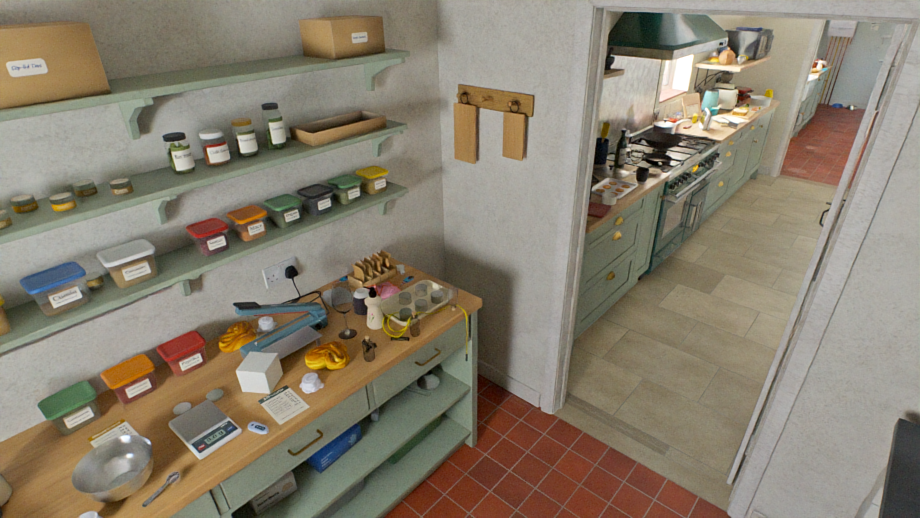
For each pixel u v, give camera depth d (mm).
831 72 9313
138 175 1554
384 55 1818
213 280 1877
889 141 1391
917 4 1249
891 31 8544
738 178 5306
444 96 2434
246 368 1657
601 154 3624
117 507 1319
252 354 1719
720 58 4833
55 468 1426
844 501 1889
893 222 1469
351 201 2059
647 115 4427
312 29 1711
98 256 1479
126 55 1447
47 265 1465
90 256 1543
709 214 5078
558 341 2547
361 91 2104
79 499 1339
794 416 1895
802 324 1750
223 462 1445
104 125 1462
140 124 1532
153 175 1552
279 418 1589
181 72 1520
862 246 1544
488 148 2378
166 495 1351
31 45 1109
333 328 1999
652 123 4554
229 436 1502
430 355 2047
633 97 4094
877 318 1591
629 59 3828
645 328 3472
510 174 2352
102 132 1464
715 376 3048
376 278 2255
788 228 4821
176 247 1735
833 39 9107
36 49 1117
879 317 1586
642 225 3470
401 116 2312
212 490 1445
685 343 3326
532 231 2396
